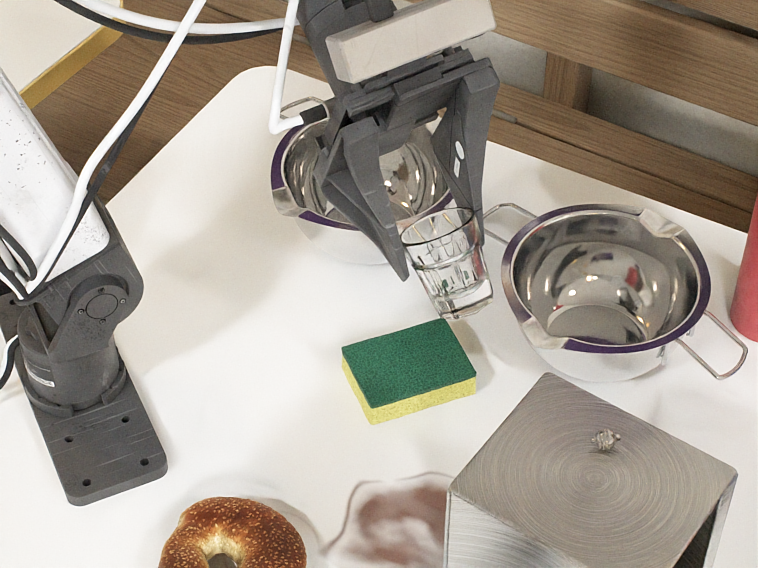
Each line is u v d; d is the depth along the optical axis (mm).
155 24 854
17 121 874
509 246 1077
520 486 837
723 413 1058
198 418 1058
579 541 812
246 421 1056
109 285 966
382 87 872
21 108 884
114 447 1027
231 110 1289
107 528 994
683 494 833
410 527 993
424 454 1035
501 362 1092
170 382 1081
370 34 816
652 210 1201
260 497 1011
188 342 1107
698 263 1064
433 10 826
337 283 1147
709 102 1604
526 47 1805
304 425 1053
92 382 1035
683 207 1623
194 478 1022
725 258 1163
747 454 1033
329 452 1036
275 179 1127
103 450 1026
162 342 1107
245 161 1244
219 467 1028
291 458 1033
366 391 1043
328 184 947
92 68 1795
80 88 1769
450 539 868
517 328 1114
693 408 1061
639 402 1065
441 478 1021
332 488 1015
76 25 1374
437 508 1003
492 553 850
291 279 1150
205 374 1085
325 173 921
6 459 1034
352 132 856
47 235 934
